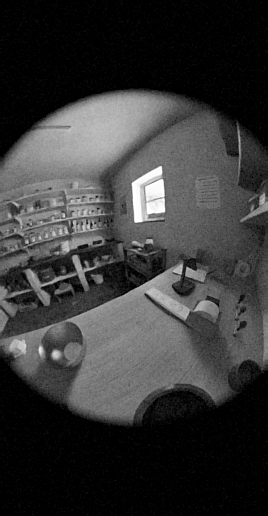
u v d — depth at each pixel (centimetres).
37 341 13.3
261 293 20.3
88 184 145.4
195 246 77.3
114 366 13.7
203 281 43.1
